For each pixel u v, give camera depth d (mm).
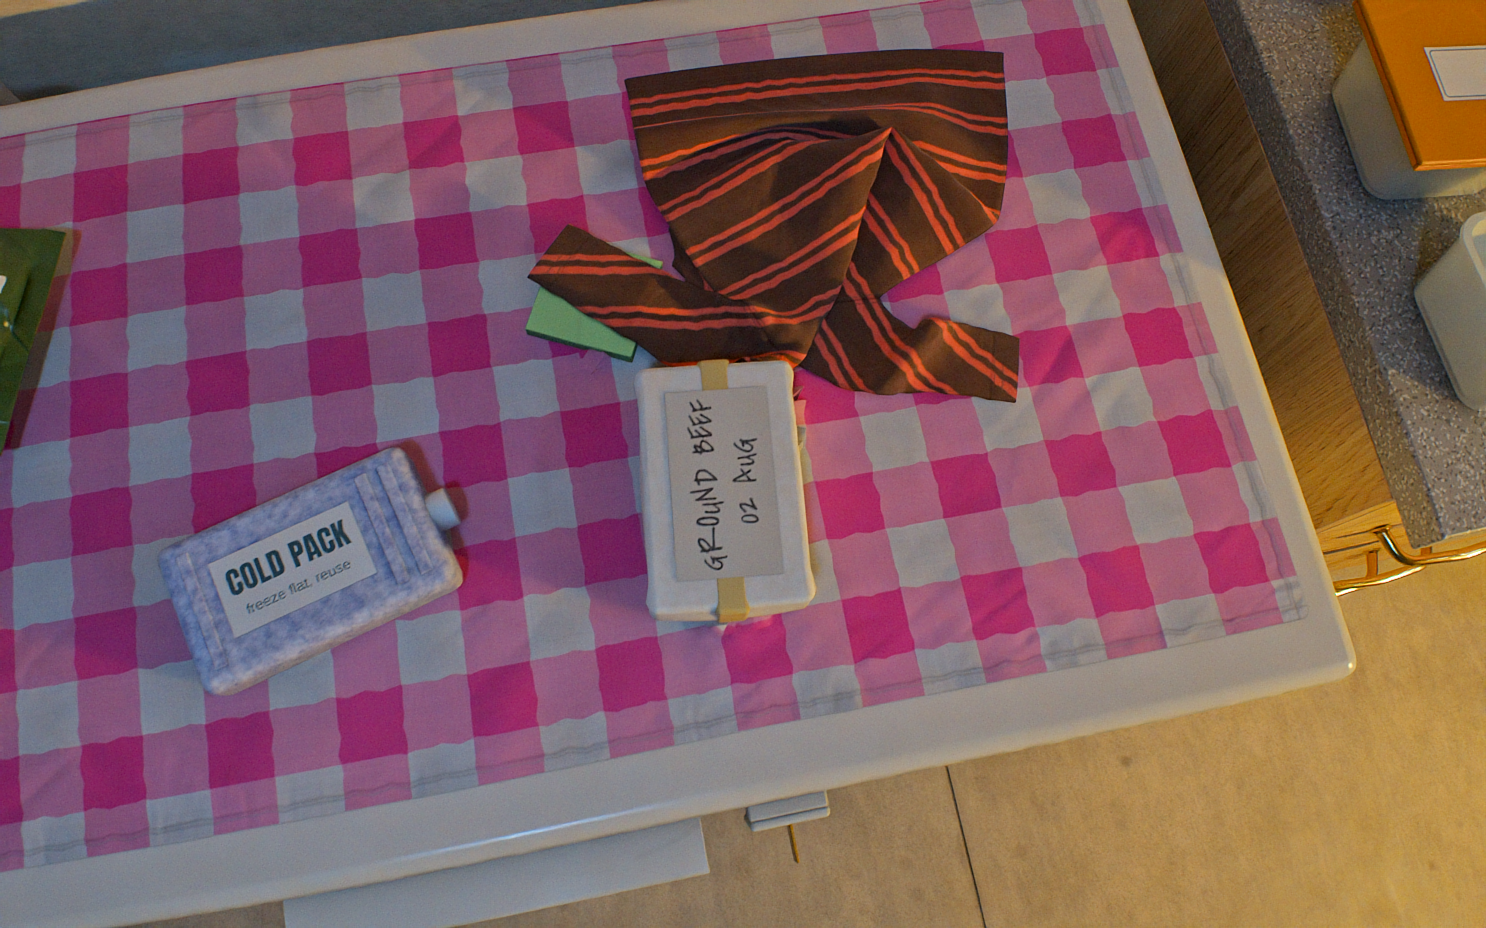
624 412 724
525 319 741
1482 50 741
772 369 681
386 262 749
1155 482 725
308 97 785
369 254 751
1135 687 686
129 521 689
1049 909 1499
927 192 759
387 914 645
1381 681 1611
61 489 693
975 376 740
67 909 620
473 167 774
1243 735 1580
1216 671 691
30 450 700
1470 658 1626
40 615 669
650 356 737
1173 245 779
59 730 649
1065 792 1546
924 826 1525
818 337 744
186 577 645
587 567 693
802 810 674
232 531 655
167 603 675
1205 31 907
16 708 652
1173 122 986
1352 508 826
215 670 631
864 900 1493
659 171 771
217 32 903
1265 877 1522
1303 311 845
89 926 622
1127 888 1511
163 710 656
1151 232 781
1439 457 746
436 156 775
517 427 718
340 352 729
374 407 718
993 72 813
